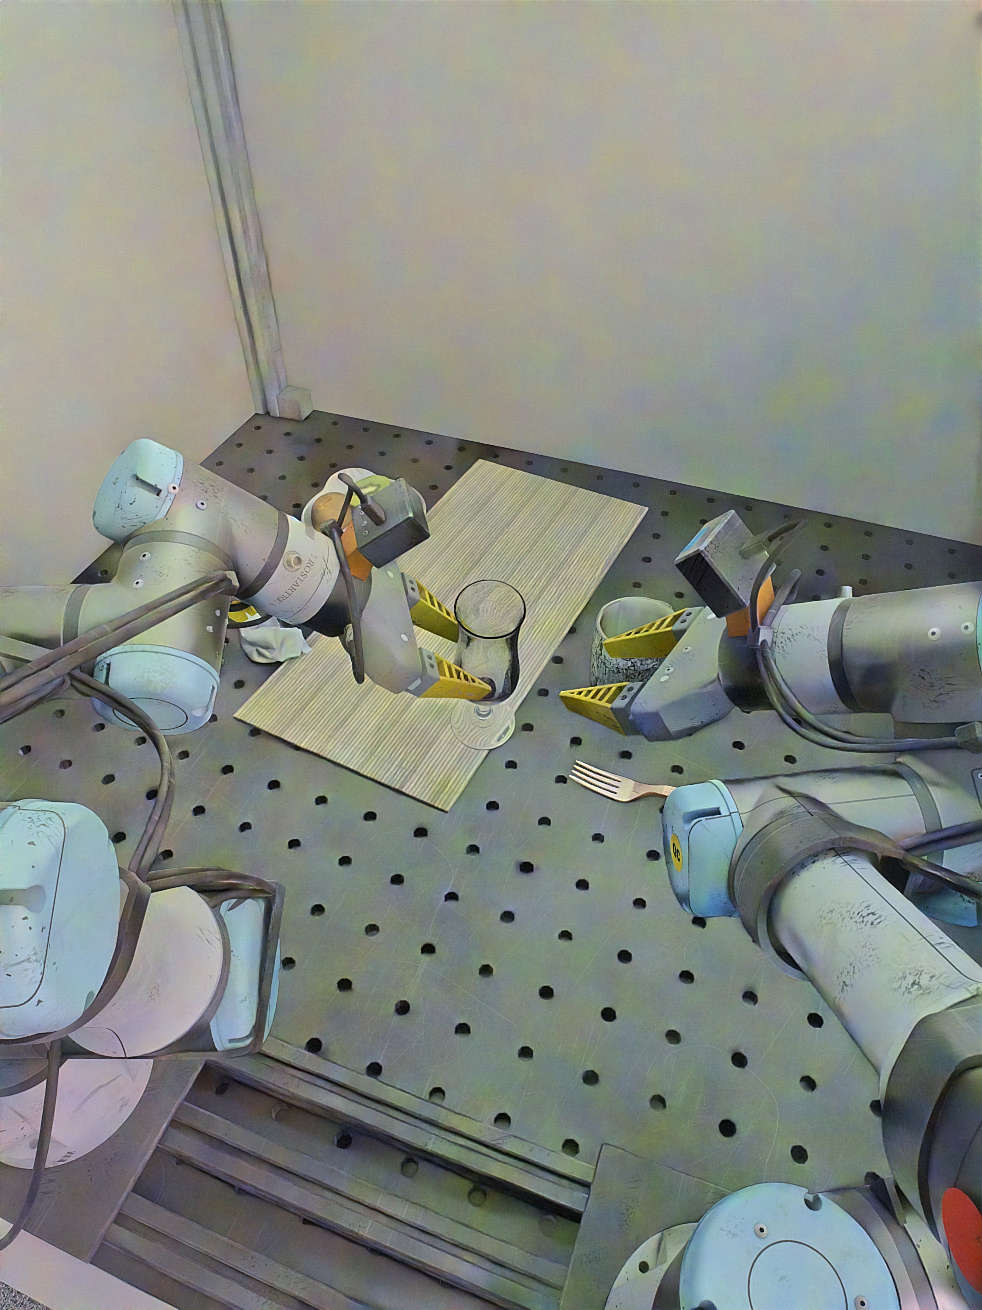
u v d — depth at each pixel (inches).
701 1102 24.89
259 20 38.44
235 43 39.48
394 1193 23.23
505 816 31.86
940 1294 14.20
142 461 18.81
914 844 14.28
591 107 36.24
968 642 15.58
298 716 35.05
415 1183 23.41
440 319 45.42
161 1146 23.14
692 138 35.71
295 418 51.43
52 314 36.13
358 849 30.86
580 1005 26.91
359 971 27.68
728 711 20.15
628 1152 22.71
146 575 18.22
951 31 30.43
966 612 15.75
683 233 38.36
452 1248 21.51
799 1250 14.38
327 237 44.51
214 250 44.84
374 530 21.53
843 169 34.54
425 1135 23.19
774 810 15.16
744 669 19.33
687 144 35.92
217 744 34.20
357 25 37.21
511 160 38.82
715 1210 14.94
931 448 40.85
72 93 34.17
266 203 44.40
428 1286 21.73
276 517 21.14
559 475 47.48
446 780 32.83
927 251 35.42
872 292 37.23
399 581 25.35
